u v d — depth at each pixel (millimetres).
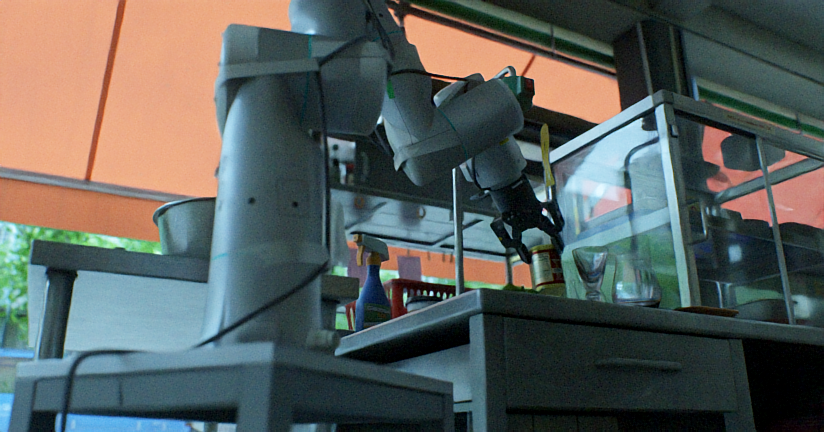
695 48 4627
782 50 4967
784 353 1415
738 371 1190
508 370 965
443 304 1050
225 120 808
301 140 788
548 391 987
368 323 1426
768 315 1747
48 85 3885
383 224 3975
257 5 3842
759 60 4771
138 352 618
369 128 872
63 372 625
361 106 844
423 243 4316
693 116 1608
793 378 1924
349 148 4063
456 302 1018
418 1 3958
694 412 1136
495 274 5819
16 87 3853
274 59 808
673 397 1099
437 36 4259
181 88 4106
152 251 14340
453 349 1098
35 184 4310
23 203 4251
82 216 4385
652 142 4096
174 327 1414
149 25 3776
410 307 1503
